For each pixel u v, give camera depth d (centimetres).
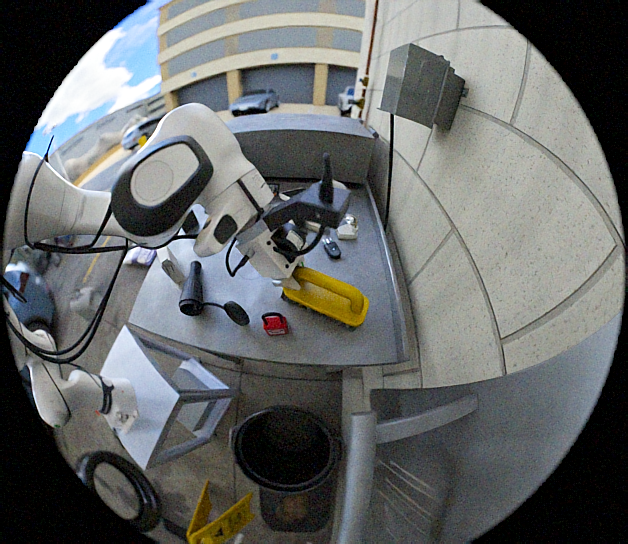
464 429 12.8
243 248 24.2
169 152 10.4
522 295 11.0
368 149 47.9
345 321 29.4
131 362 34.6
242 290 35.4
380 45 34.3
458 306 23.0
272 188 51.5
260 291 35.6
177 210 12.8
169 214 12.1
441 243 28.7
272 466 48.3
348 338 31.4
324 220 16.5
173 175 11.2
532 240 9.5
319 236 19.0
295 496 47.6
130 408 23.6
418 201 36.5
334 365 28.6
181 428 64.4
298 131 44.5
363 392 59.6
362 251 43.4
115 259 131.3
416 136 33.1
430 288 31.7
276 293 35.7
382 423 13.6
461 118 16.8
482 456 6.8
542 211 7.5
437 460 13.9
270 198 21.3
